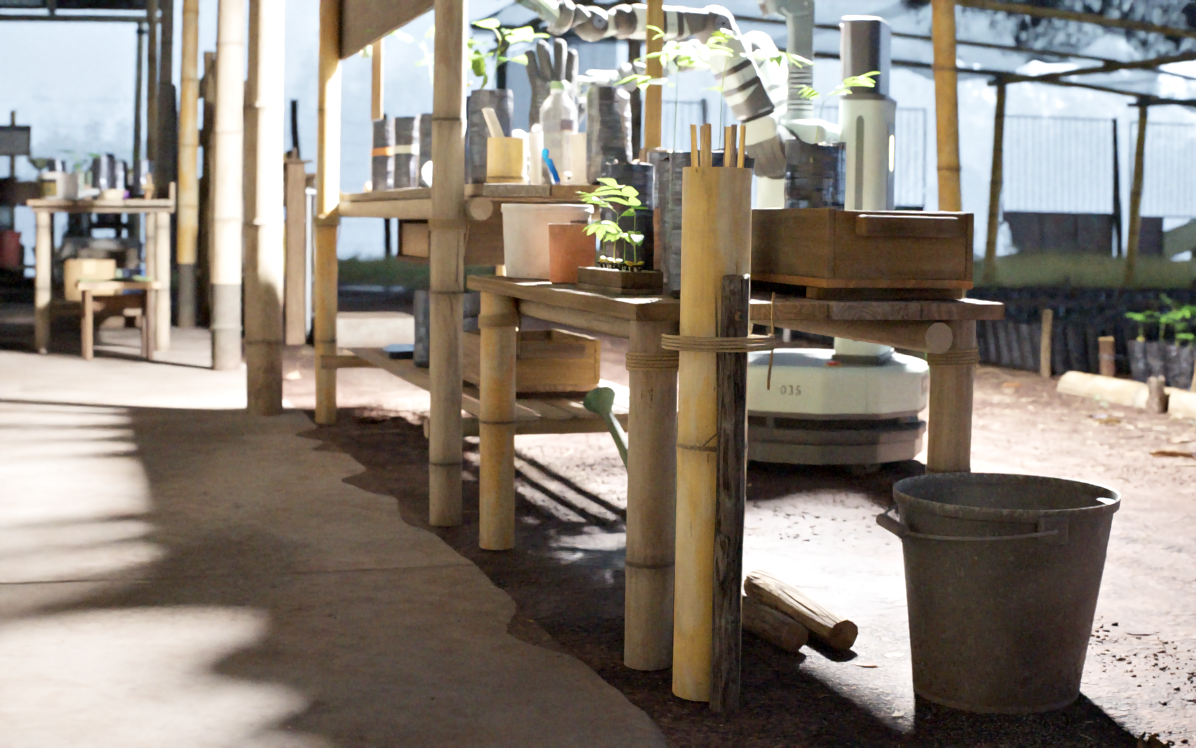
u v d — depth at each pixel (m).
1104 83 14.336
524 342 3.150
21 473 3.345
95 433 3.993
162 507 3.004
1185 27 11.089
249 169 4.375
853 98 3.531
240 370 5.693
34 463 3.486
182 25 7.629
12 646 1.991
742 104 3.440
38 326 6.256
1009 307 7.481
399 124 3.893
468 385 3.393
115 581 2.381
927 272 2.087
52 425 4.124
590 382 3.202
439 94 2.828
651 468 1.963
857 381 3.472
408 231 4.041
